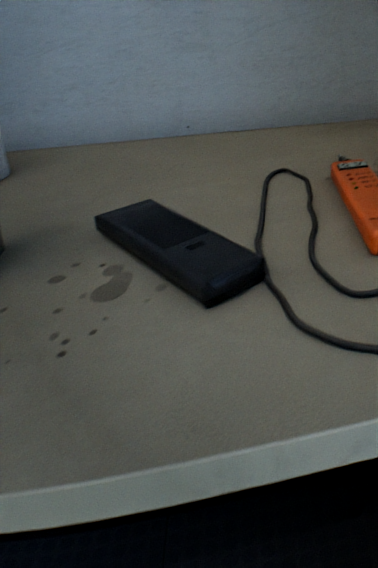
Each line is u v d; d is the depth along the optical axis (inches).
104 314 14.16
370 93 34.76
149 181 24.31
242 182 23.85
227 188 23.16
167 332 13.34
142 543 36.46
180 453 9.76
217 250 15.76
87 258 17.24
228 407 10.85
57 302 14.76
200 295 14.14
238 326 13.51
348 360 12.16
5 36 28.49
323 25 32.86
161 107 31.54
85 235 18.93
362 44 33.81
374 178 21.20
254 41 32.01
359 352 12.42
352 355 12.32
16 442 9.96
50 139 30.36
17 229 19.54
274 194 22.32
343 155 27.38
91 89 30.29
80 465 9.48
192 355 12.46
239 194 22.43
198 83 31.76
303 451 10.15
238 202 21.57
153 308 14.39
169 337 13.14
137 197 22.40
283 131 32.47
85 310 14.36
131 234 17.06
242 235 18.61
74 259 17.20
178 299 14.79
